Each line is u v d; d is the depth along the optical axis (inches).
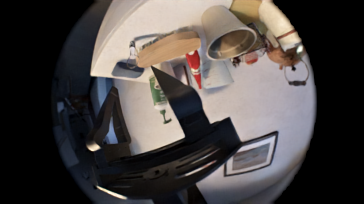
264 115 12.17
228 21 2.43
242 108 14.01
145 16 2.93
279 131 10.48
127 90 24.57
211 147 2.61
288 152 8.53
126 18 2.53
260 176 12.08
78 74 24.63
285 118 9.69
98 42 4.51
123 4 2.80
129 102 24.72
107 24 3.78
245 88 13.37
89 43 15.17
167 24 4.14
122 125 3.04
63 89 16.38
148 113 22.00
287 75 8.52
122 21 2.68
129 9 2.45
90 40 14.36
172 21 3.95
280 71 9.34
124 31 3.36
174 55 6.44
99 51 4.08
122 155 2.25
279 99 10.29
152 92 13.13
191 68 7.38
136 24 3.27
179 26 4.57
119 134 2.94
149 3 2.13
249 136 13.74
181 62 11.36
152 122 21.88
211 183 17.98
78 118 93.28
